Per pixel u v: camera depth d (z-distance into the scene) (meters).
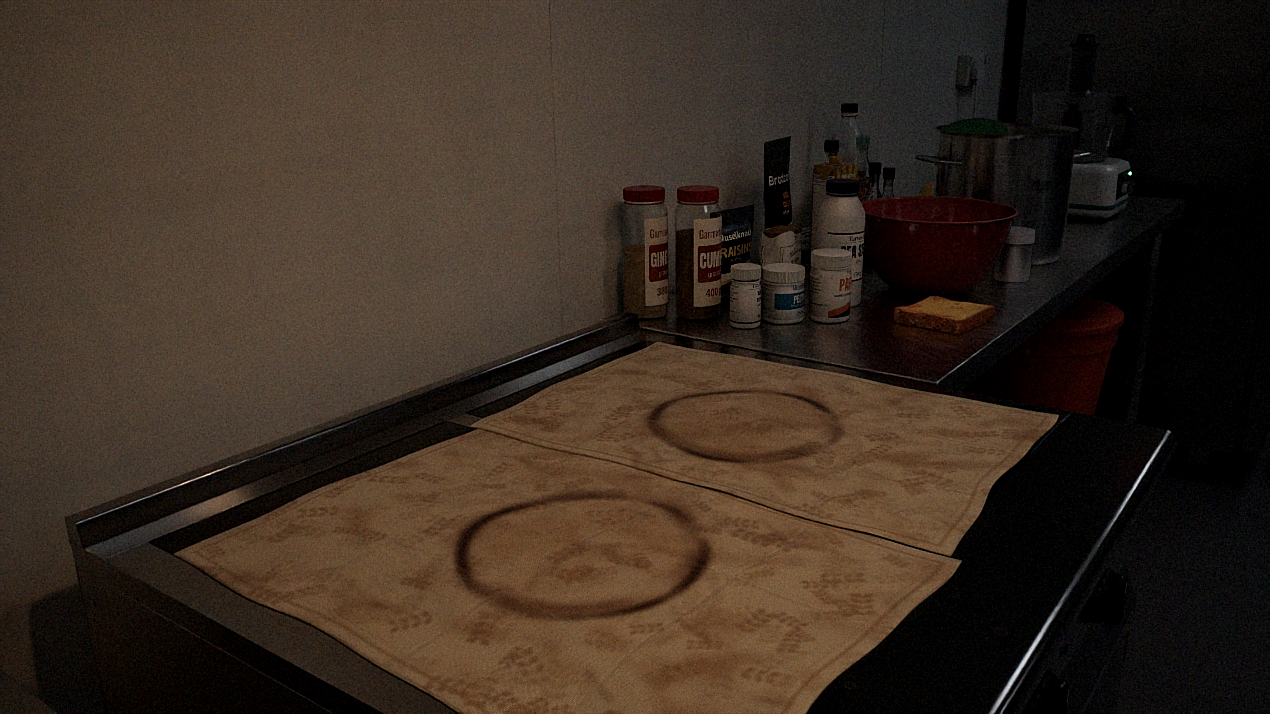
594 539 0.980
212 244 1.151
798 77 2.176
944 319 1.624
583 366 1.490
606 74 1.660
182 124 1.099
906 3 2.558
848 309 1.692
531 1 1.494
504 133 1.494
